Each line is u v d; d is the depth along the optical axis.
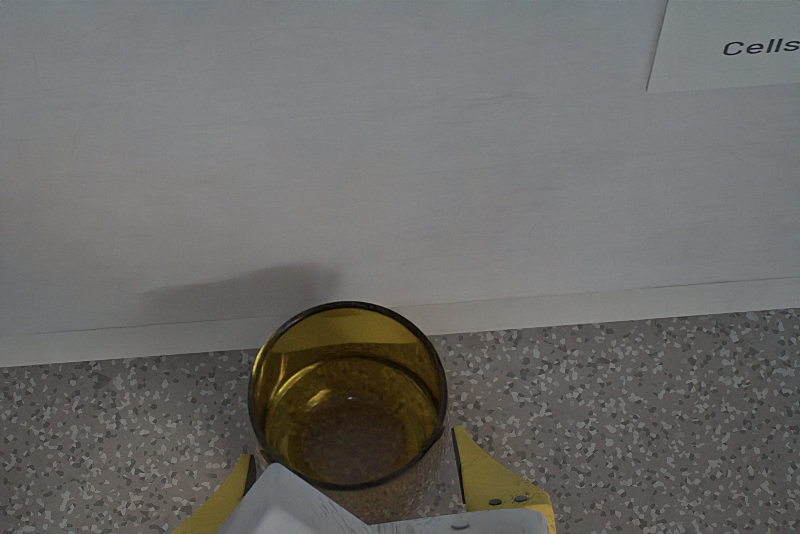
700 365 0.794
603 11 0.583
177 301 0.776
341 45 0.590
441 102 0.631
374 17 0.576
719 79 0.626
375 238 0.732
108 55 0.585
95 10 0.560
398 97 0.626
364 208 0.705
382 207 0.706
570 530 0.766
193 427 0.785
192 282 0.759
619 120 0.654
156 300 0.773
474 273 0.773
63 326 0.792
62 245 0.715
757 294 0.803
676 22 0.589
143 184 0.672
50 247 0.716
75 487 0.775
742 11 0.585
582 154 0.677
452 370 0.794
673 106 0.647
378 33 0.585
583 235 0.745
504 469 0.650
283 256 0.741
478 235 0.737
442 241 0.740
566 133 0.660
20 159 0.646
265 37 0.582
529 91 0.629
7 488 0.775
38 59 0.584
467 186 0.694
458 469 0.664
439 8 0.574
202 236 0.718
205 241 0.722
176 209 0.693
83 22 0.565
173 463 0.779
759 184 0.713
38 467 0.779
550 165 0.683
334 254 0.743
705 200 0.723
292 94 0.618
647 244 0.759
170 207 0.691
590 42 0.601
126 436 0.784
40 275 0.740
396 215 0.713
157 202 0.686
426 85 0.619
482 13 0.579
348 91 0.619
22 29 0.566
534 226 0.733
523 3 0.575
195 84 0.606
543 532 0.589
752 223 0.747
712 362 0.795
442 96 0.627
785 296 0.804
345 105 0.628
